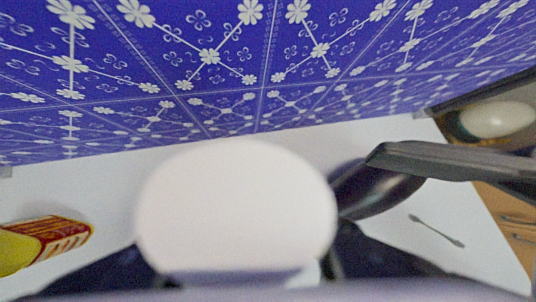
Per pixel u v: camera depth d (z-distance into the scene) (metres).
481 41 0.166
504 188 0.063
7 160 0.255
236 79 0.156
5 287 0.243
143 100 0.163
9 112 0.145
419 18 0.123
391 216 0.339
